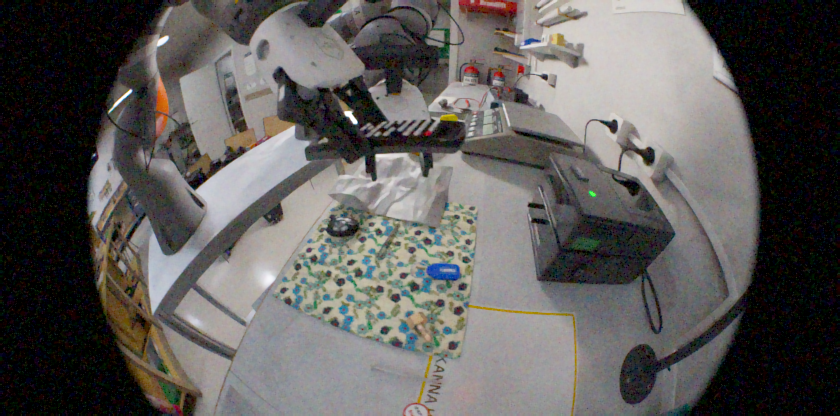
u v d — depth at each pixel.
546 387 0.148
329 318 0.217
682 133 0.143
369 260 0.285
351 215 0.352
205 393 0.371
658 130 0.214
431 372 0.177
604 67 0.371
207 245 0.308
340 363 0.178
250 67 1.986
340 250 0.296
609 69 0.349
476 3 1.080
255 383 0.132
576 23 0.446
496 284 0.258
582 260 0.208
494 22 1.351
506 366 0.176
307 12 0.106
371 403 0.147
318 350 0.186
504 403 0.143
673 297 0.144
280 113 0.119
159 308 0.149
